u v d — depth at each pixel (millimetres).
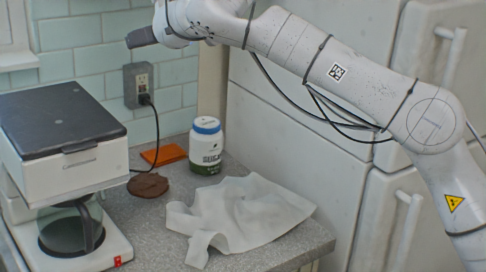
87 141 957
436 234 1421
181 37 821
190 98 1602
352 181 1253
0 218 1227
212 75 1613
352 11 1134
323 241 1229
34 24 1247
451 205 744
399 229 1289
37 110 1036
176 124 1613
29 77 1293
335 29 1185
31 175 922
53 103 1066
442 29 1017
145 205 1307
